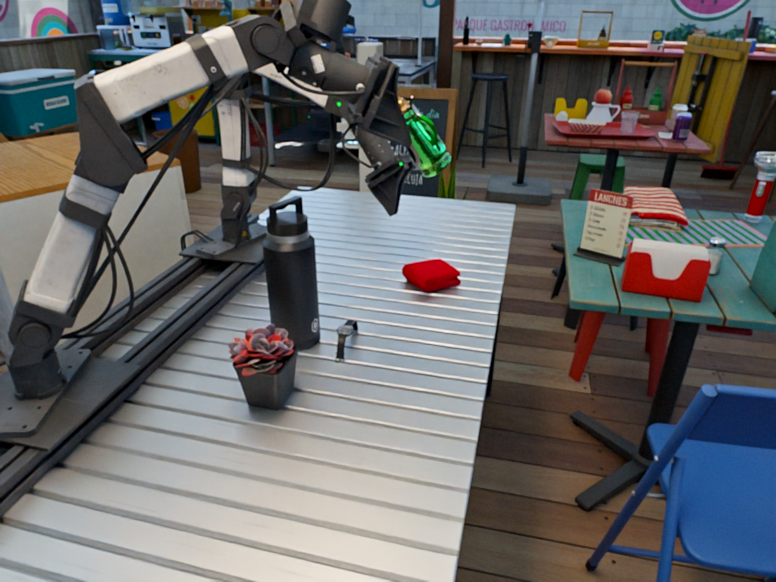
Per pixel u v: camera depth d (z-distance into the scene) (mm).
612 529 1227
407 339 1058
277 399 856
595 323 2047
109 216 736
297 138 4861
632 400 2055
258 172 1242
